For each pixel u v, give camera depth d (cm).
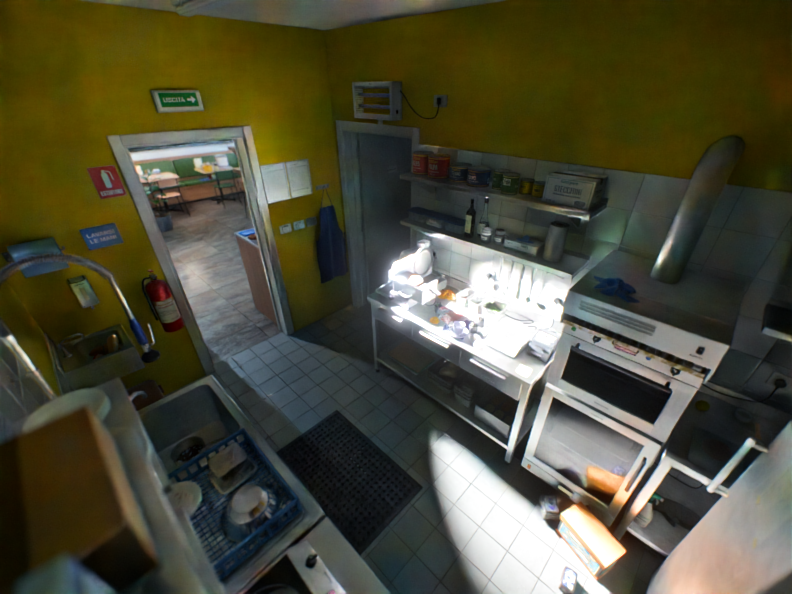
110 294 256.7
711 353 131.6
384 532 217.9
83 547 41.0
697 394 199.3
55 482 47.8
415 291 254.8
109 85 216.3
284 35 276.7
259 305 424.3
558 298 240.2
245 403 306.6
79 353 243.0
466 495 237.6
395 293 277.0
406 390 319.8
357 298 431.6
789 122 142.0
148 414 189.5
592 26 173.3
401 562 204.1
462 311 267.6
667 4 152.8
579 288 162.6
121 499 46.8
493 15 202.3
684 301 152.8
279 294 363.0
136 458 64.0
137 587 47.5
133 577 46.8
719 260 173.6
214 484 153.0
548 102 200.0
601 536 198.3
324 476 248.1
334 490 239.5
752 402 185.6
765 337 172.8
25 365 125.4
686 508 207.9
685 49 154.3
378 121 291.6
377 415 295.5
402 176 261.3
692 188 147.6
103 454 51.4
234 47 255.8
